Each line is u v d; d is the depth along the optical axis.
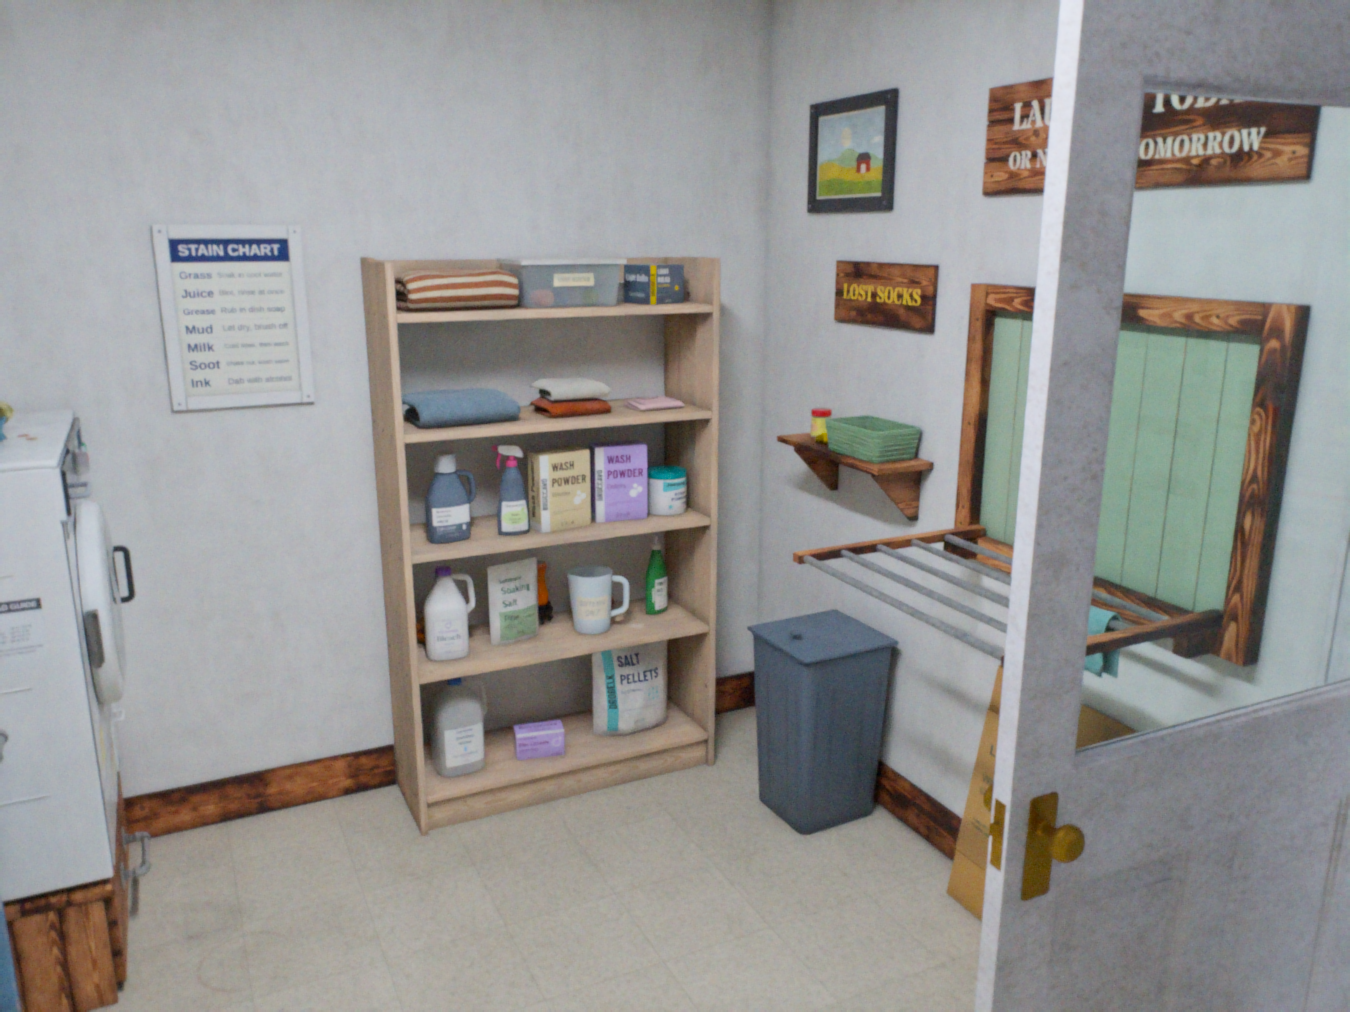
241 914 2.778
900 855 3.049
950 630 2.050
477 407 2.978
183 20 2.709
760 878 2.939
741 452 3.737
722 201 3.487
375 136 2.973
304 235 2.949
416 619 3.346
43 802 2.296
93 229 2.725
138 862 3.003
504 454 3.091
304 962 2.597
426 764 3.313
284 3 2.800
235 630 3.108
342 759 3.327
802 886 2.904
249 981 2.531
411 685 3.023
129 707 3.026
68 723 2.283
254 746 3.209
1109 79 1.257
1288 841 1.792
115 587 2.734
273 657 3.174
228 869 2.972
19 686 2.224
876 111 2.973
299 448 3.072
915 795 3.145
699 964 2.595
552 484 3.147
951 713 2.976
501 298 2.929
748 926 2.737
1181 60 1.298
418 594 3.330
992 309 2.598
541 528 3.161
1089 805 1.544
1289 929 1.856
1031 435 1.360
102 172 2.706
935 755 3.061
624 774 3.429
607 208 3.319
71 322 2.750
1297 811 1.779
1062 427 1.352
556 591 3.540
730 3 3.345
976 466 2.723
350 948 2.648
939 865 3.002
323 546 3.166
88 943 2.396
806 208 3.351
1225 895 1.743
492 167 3.134
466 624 3.156
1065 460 1.367
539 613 3.413
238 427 2.986
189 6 2.708
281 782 3.257
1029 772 1.473
